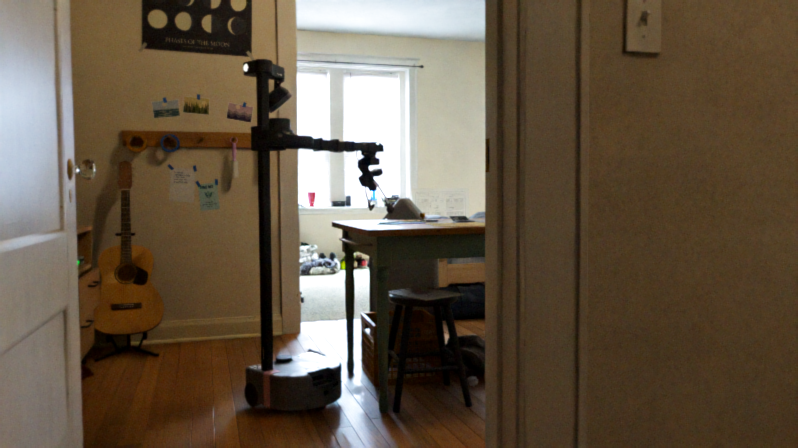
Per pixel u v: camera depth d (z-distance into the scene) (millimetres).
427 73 7902
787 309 1253
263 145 2576
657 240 1160
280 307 4089
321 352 3621
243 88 3966
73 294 1763
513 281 1091
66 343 1705
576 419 1106
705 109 1178
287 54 4013
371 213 7763
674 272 1174
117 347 3598
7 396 1263
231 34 3929
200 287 3944
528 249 1066
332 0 6277
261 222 2635
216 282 3970
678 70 1157
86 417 2597
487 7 1167
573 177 1084
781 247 1242
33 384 1430
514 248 1085
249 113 3982
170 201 3873
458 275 4751
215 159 3937
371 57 7658
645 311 1159
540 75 1058
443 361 2955
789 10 1223
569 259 1089
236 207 3985
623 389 1153
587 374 1131
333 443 2313
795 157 1242
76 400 1773
